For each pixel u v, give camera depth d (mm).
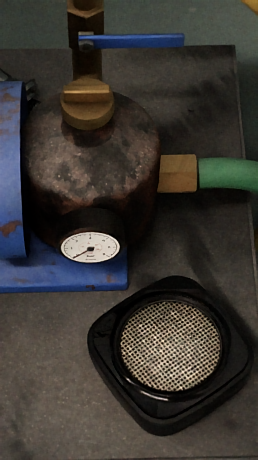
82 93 877
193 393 919
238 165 965
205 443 941
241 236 1042
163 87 1129
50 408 956
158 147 933
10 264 1010
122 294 1011
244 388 966
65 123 911
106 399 961
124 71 1139
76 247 918
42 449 938
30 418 952
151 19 1189
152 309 959
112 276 1004
